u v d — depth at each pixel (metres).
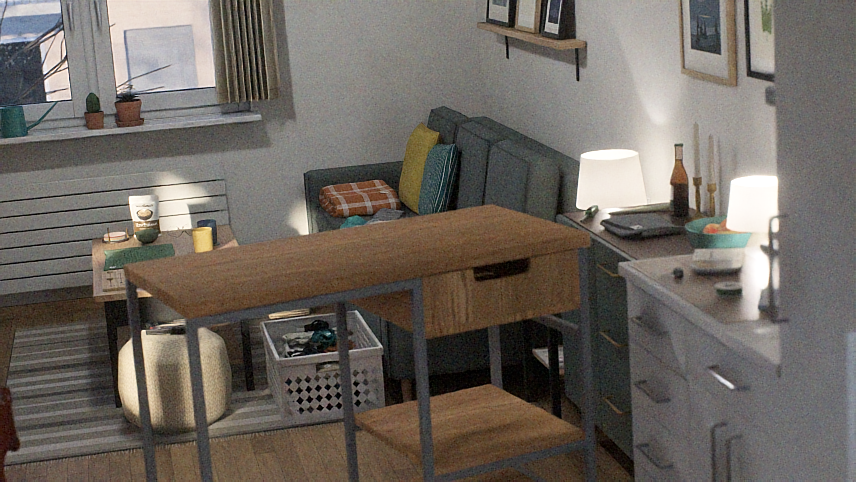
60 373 6.436
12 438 3.406
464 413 4.136
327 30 7.478
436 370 5.679
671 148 5.179
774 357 3.023
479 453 3.831
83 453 5.445
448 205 6.719
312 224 7.457
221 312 3.445
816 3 2.652
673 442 3.672
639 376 3.866
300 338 5.969
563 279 3.830
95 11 7.236
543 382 5.900
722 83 4.640
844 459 2.739
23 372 6.487
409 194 7.068
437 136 6.980
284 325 6.069
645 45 5.316
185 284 3.587
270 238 7.618
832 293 2.714
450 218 4.127
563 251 3.824
